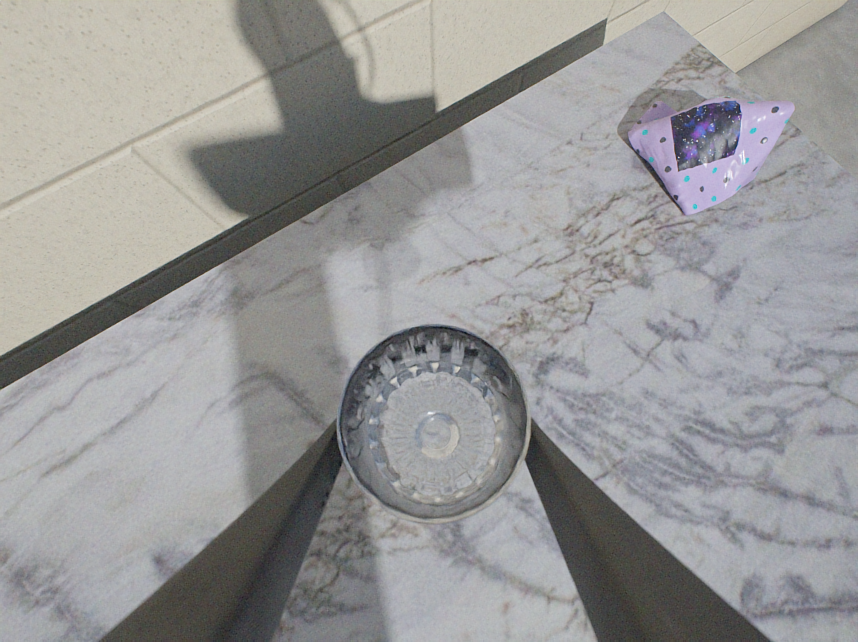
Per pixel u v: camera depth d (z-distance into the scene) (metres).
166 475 0.402
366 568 0.377
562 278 0.462
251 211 0.587
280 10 0.381
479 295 0.456
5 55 0.296
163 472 0.403
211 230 0.571
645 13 0.764
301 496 0.109
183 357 0.437
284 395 0.425
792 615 0.365
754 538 0.383
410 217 0.486
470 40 0.557
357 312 0.451
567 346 0.438
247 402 0.423
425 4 0.468
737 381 0.426
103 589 0.374
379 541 0.384
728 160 0.463
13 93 0.317
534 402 0.421
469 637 0.361
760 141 0.450
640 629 0.071
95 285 0.531
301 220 0.485
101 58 0.331
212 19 0.355
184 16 0.341
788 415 0.416
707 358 0.434
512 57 0.641
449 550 0.381
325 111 0.513
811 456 0.404
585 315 0.449
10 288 0.461
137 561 0.380
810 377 0.427
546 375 0.429
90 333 0.603
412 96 0.583
